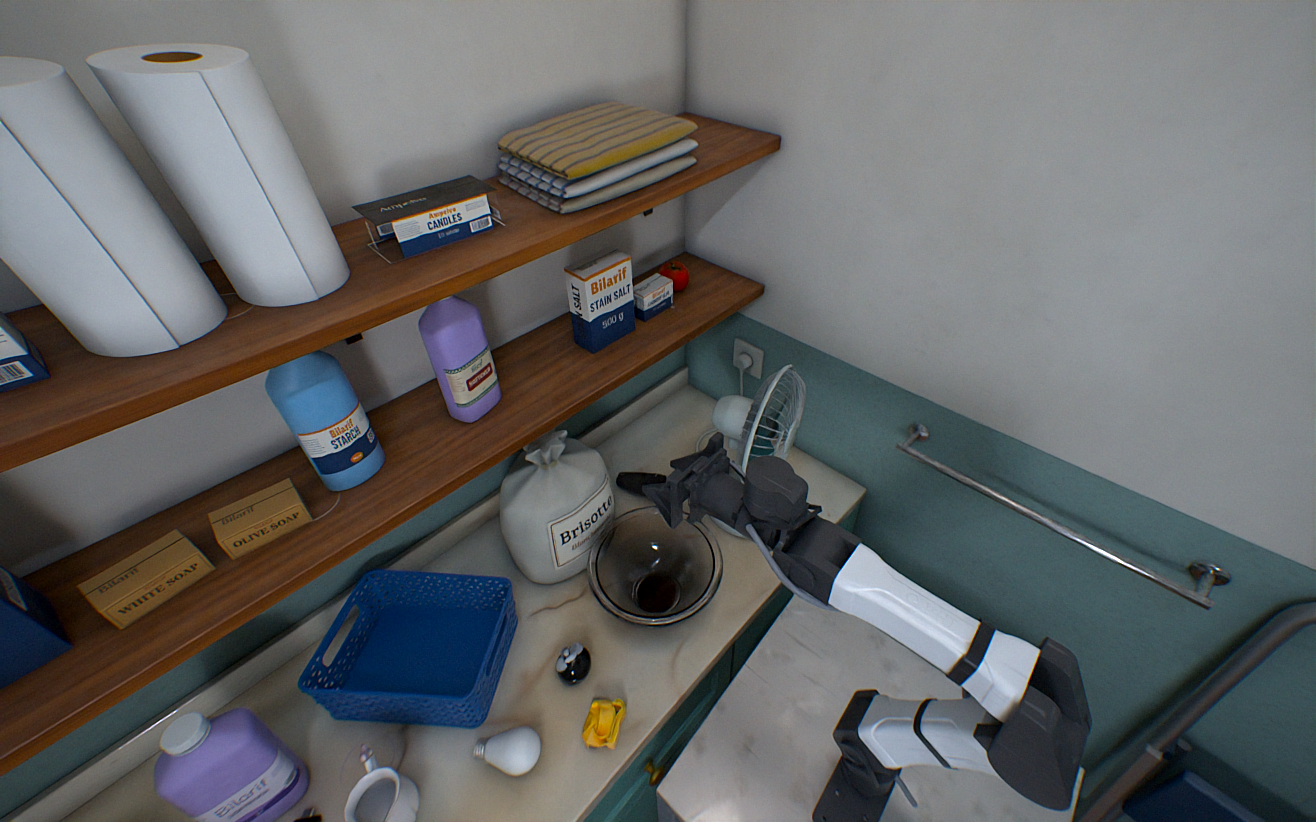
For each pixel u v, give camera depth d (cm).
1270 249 73.7
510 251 77.2
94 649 71.4
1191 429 87.2
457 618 113.9
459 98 88.0
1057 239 86.3
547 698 103.2
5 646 67.4
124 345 60.3
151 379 58.5
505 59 90.4
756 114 109.6
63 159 52.2
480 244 78.8
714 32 108.2
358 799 86.4
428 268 74.1
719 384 155.5
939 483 120.8
